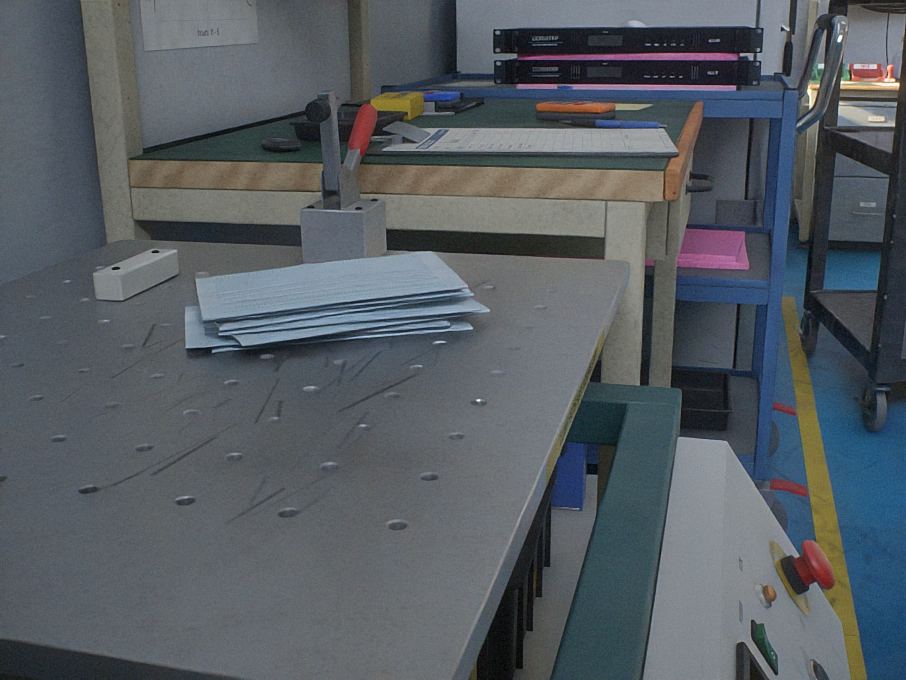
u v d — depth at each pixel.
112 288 0.793
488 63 2.361
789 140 1.709
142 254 0.853
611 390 0.924
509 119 1.404
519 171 0.975
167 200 1.078
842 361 3.045
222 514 0.451
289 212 1.047
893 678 1.591
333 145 0.871
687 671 0.544
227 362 0.651
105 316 0.756
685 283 1.828
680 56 1.843
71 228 1.108
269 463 0.503
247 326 0.664
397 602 0.382
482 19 2.335
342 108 1.613
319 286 0.703
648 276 1.841
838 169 4.333
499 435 0.532
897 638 1.693
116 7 1.038
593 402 0.907
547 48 1.894
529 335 0.697
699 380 2.245
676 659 0.555
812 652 0.727
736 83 1.833
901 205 2.310
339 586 0.393
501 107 1.588
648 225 1.353
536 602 1.463
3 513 0.454
